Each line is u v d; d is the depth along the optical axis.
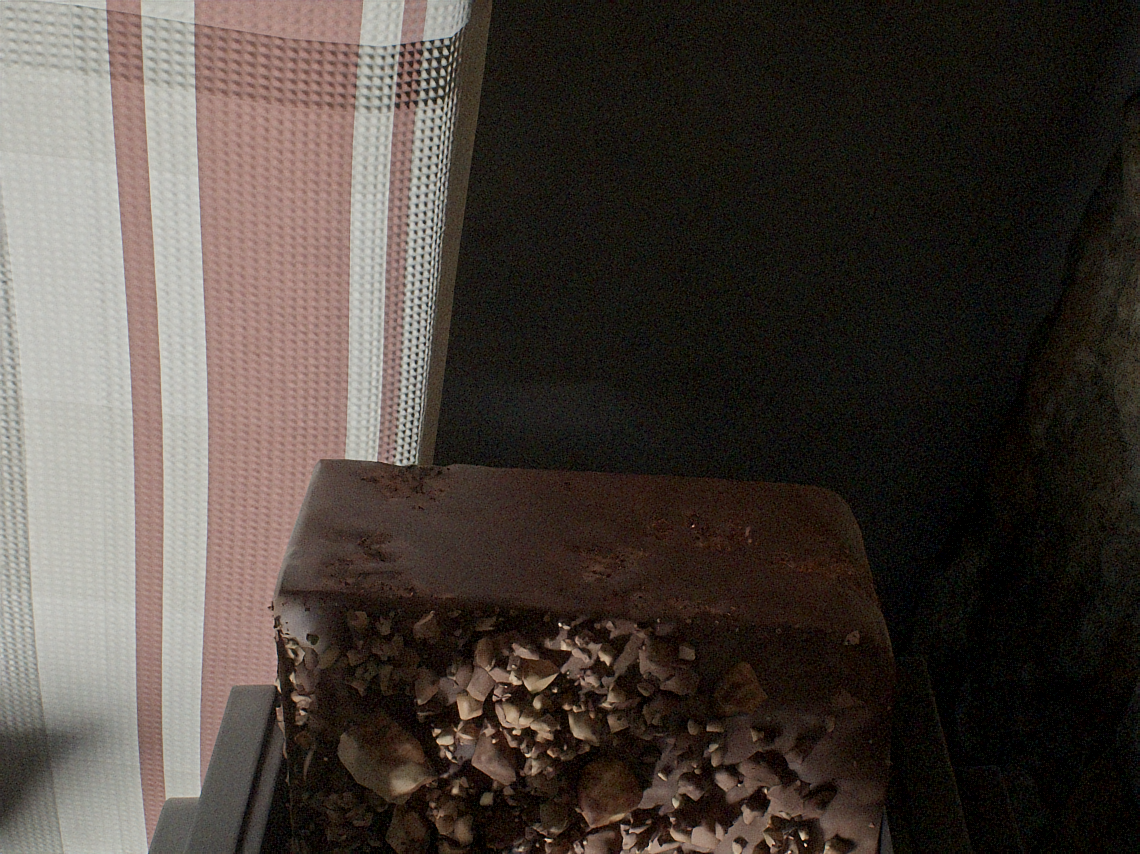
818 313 1.314
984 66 1.173
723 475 1.424
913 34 1.152
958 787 0.193
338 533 0.185
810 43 1.152
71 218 0.255
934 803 0.178
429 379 0.289
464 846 0.182
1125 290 1.180
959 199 1.250
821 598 0.178
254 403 0.279
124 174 0.249
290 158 0.246
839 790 0.179
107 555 0.304
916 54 1.163
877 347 1.342
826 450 1.414
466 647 0.175
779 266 1.280
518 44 1.136
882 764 0.179
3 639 0.320
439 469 0.200
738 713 0.177
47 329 0.270
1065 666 1.283
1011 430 1.369
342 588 0.175
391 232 0.259
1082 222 1.261
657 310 1.300
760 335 1.324
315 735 0.180
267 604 0.312
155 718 0.335
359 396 0.281
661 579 0.180
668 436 1.389
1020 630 1.325
